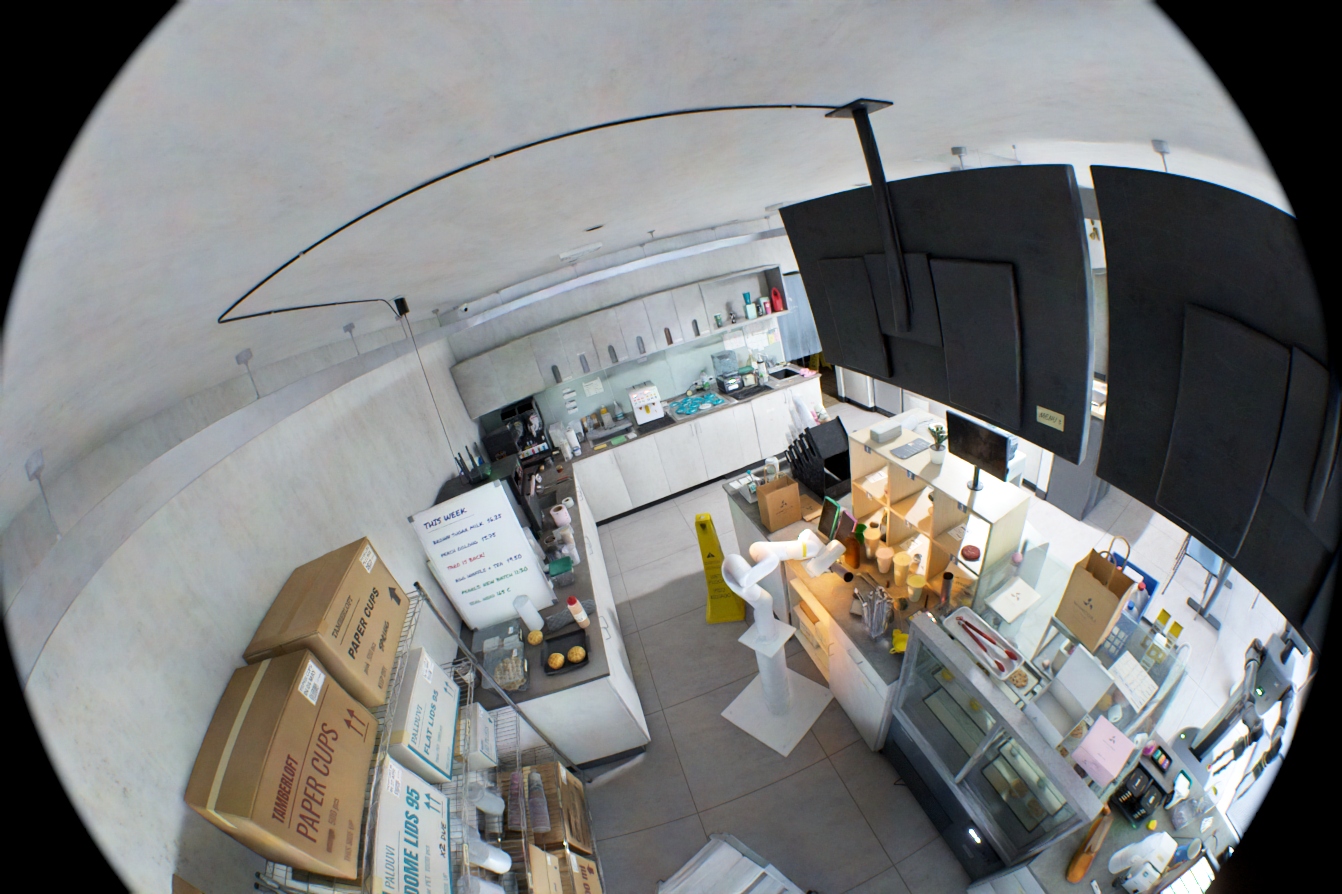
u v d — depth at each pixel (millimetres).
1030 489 3227
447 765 1096
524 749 2095
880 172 706
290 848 351
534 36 254
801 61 415
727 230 4684
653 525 4648
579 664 2001
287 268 539
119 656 283
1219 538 224
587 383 5036
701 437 4733
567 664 2046
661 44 335
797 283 5219
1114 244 304
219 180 176
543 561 2869
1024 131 630
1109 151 679
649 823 1907
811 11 263
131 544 441
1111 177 241
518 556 2359
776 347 5456
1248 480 154
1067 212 359
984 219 534
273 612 922
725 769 2127
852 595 1928
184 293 301
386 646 1083
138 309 210
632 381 5169
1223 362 171
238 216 264
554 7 211
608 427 4872
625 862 1698
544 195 980
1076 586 913
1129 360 370
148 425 567
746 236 4634
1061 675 775
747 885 1021
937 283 725
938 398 934
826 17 274
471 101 347
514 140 530
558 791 1709
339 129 255
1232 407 172
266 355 1105
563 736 2111
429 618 2148
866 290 971
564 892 1235
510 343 4242
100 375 202
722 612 3184
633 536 4564
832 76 473
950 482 1564
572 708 2021
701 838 1762
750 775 2049
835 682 2167
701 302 4570
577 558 2803
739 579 1698
